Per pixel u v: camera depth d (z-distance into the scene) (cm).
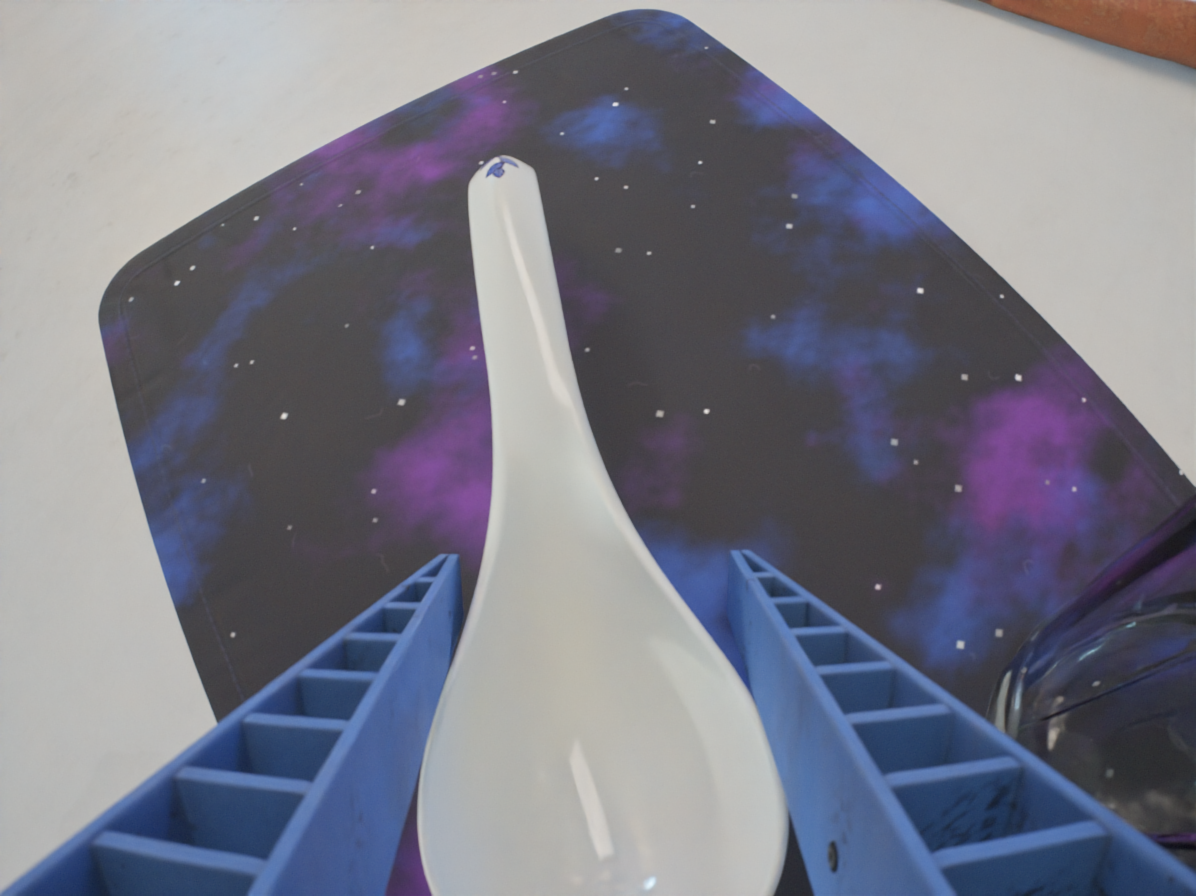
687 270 21.3
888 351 19.5
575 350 20.5
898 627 16.2
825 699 9.4
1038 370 18.8
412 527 18.6
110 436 21.1
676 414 19.3
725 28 27.0
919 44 25.9
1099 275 20.3
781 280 20.9
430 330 21.3
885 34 26.3
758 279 21.0
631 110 24.8
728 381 19.6
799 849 14.3
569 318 21.0
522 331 17.3
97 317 23.5
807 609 13.1
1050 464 17.5
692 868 13.2
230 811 7.5
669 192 22.8
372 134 25.6
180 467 20.0
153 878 6.1
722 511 18.0
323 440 20.0
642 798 14.7
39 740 16.8
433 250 22.7
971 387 18.8
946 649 15.8
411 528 18.5
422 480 19.1
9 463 21.1
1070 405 18.2
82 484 20.4
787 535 17.5
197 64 30.3
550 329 17.3
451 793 13.7
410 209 23.6
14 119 31.4
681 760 14.7
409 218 23.4
